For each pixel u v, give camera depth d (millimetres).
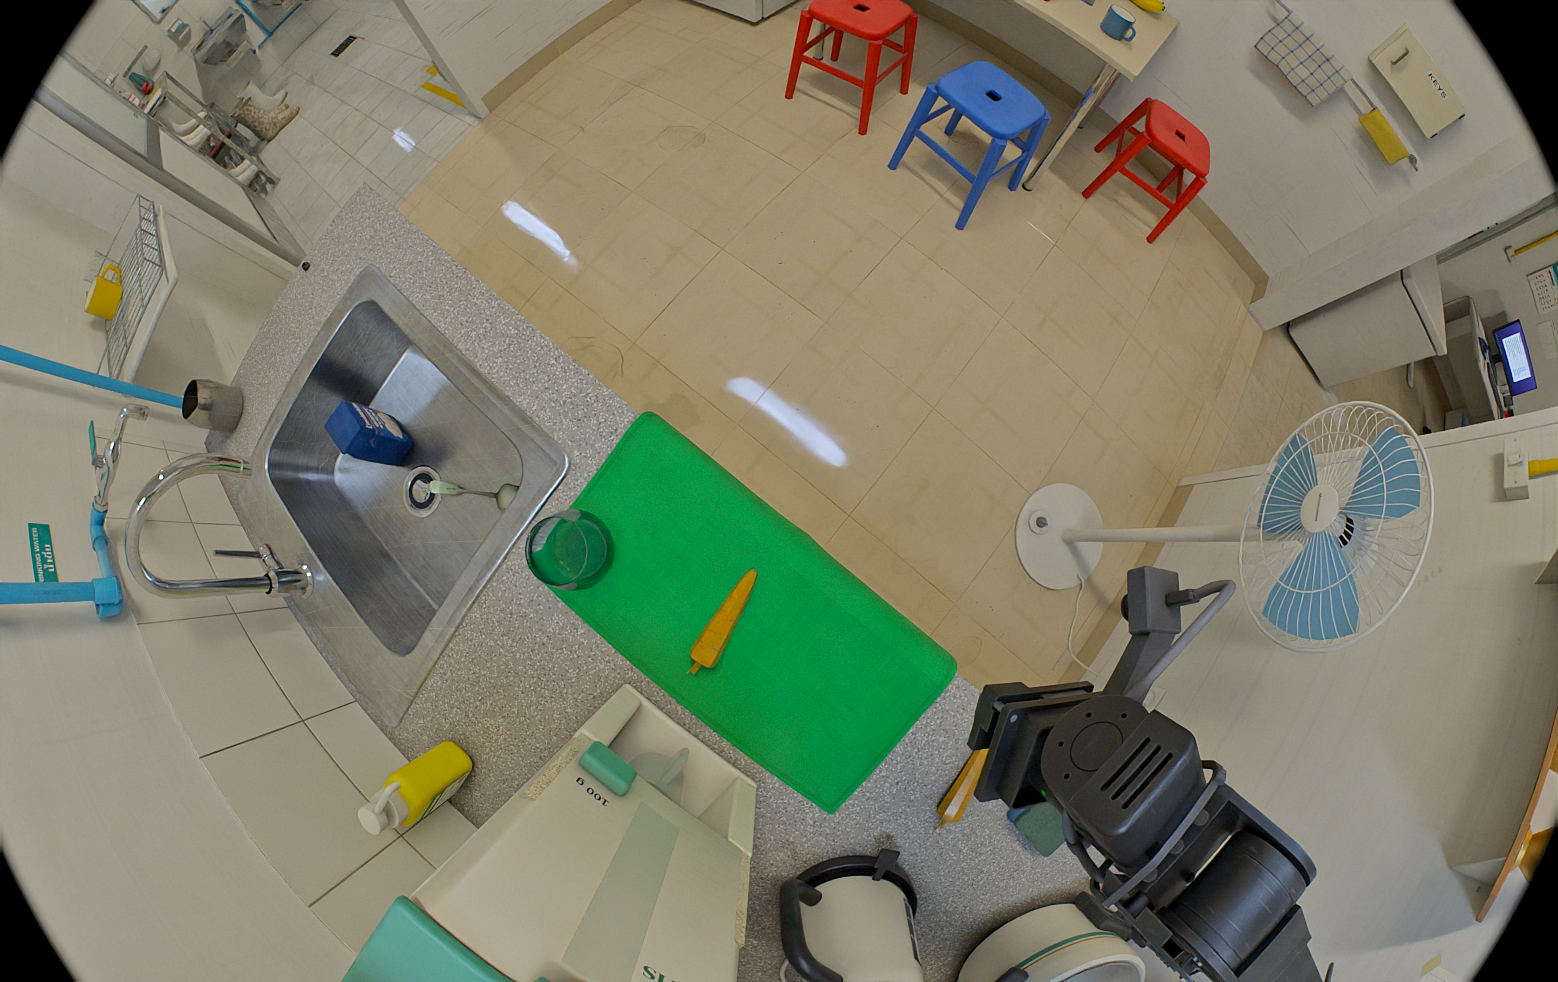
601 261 1527
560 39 1516
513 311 615
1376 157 581
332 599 590
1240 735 703
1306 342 1424
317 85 1632
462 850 220
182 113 1133
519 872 228
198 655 362
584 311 1517
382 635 603
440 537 767
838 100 1569
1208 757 747
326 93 1621
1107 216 1547
